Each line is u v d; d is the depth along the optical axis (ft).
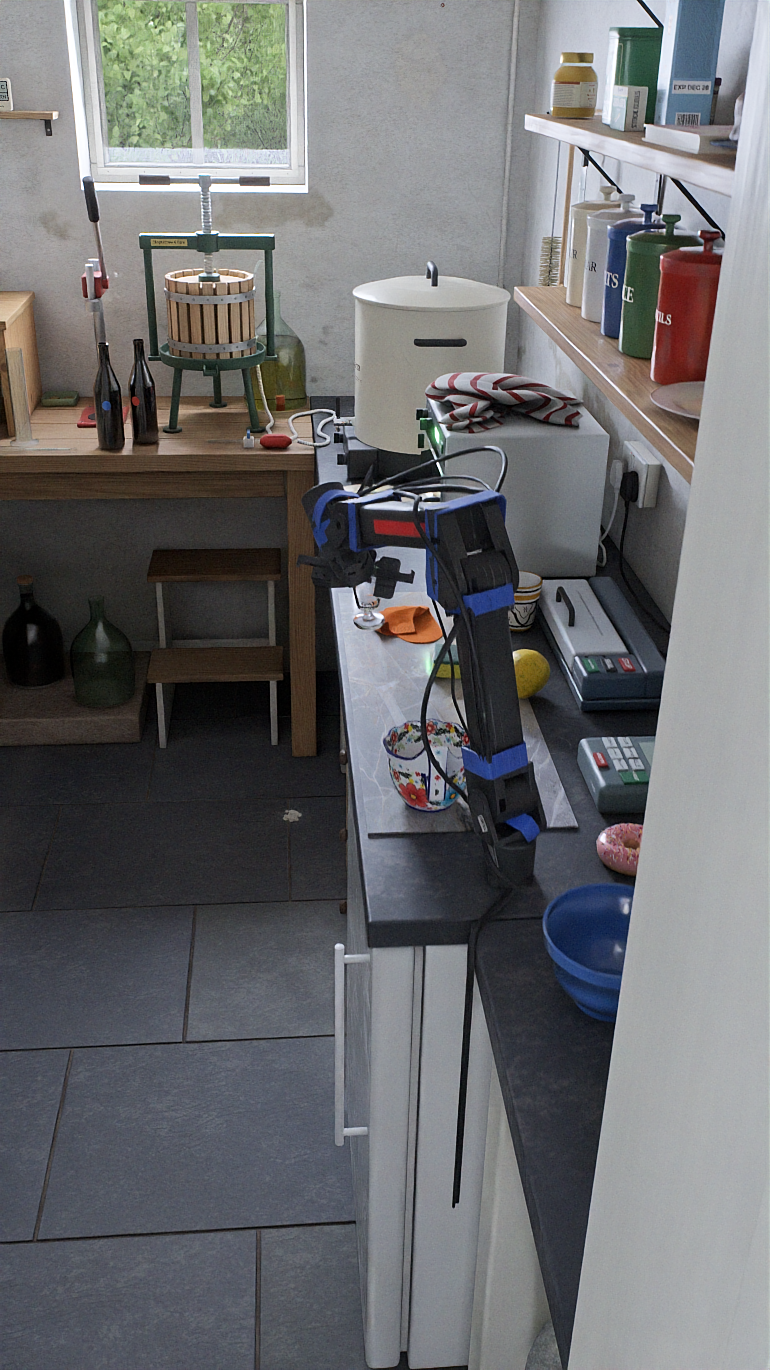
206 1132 7.448
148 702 12.289
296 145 11.168
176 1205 6.976
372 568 5.693
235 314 10.094
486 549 4.739
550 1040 4.100
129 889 9.571
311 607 10.701
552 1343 4.720
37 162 10.485
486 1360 5.570
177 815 10.501
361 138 10.614
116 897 9.479
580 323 6.643
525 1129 3.759
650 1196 2.142
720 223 6.225
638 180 7.617
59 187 10.596
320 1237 6.807
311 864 9.906
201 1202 6.997
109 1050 8.038
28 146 10.423
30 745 11.485
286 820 10.466
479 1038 5.022
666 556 7.223
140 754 11.387
